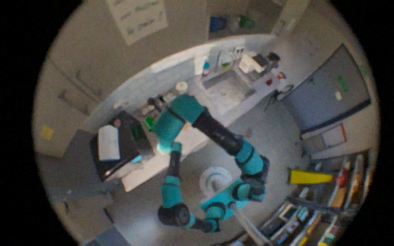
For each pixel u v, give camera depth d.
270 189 1.536
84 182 0.278
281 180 1.594
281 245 0.591
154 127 0.264
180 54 0.668
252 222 1.316
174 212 0.282
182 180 1.516
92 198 0.699
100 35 0.100
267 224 1.187
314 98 1.273
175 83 0.935
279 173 1.637
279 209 1.320
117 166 0.469
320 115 1.273
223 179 1.440
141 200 1.318
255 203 1.449
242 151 0.284
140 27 0.170
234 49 0.927
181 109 0.263
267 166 0.335
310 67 0.971
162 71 0.708
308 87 1.297
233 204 0.718
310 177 1.062
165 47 0.293
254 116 1.941
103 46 0.134
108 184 0.567
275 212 1.373
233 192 0.771
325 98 1.028
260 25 0.501
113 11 0.070
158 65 0.634
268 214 1.366
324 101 1.074
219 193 0.782
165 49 0.301
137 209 1.243
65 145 0.170
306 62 0.920
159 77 0.741
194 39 0.330
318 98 1.183
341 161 0.790
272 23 0.412
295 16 0.319
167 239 1.096
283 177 1.613
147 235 1.059
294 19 0.359
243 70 1.058
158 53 0.298
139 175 0.701
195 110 0.266
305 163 1.721
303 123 1.786
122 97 0.626
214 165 1.627
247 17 0.378
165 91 0.881
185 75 0.922
